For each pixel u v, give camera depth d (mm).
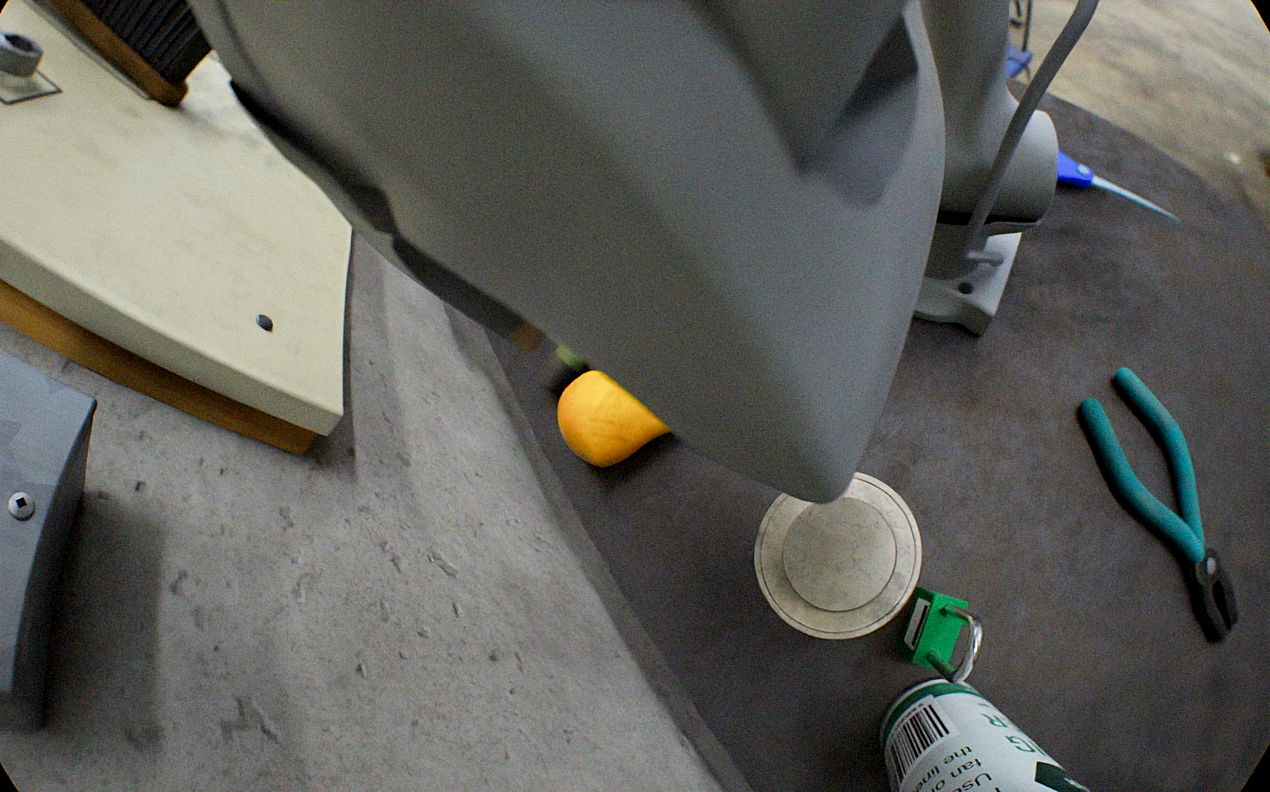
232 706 65
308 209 258
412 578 174
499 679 167
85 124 65
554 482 414
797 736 180
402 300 413
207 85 194
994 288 199
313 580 126
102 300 68
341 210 56
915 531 142
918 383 232
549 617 239
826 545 143
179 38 108
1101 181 181
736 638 224
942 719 111
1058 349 186
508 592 227
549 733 159
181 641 64
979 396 208
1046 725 110
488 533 258
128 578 59
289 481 148
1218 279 109
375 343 303
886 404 238
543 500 363
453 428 322
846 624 141
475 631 181
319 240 245
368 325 312
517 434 428
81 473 51
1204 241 120
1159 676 77
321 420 156
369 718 101
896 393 238
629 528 290
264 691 78
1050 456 170
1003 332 211
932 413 221
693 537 266
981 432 200
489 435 370
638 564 275
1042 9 1089
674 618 248
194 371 106
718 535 258
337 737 86
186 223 122
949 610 137
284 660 92
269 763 61
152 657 53
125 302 77
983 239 186
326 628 116
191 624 71
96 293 65
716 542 257
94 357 74
